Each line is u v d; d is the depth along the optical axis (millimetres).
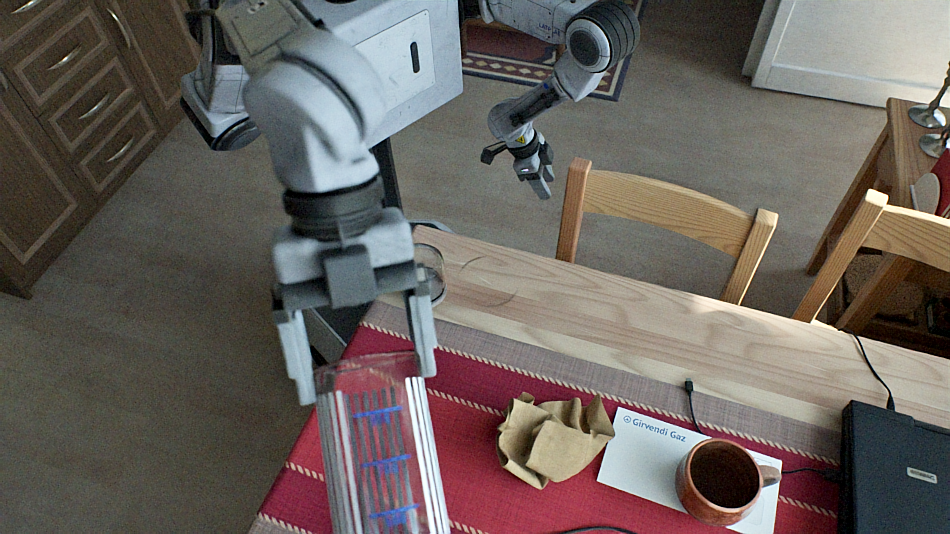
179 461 1643
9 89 1728
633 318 991
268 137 433
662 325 982
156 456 1652
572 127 2384
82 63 1928
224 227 2128
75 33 1884
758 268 1971
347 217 434
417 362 525
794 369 931
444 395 920
